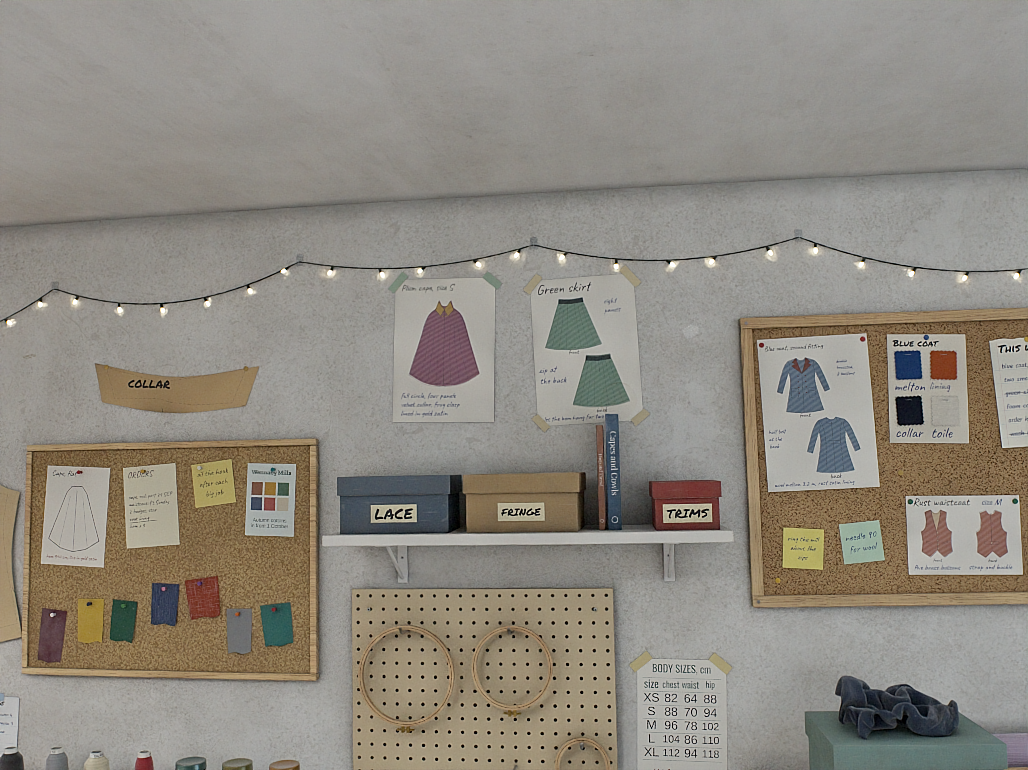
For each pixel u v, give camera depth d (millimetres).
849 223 1687
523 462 1718
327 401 1779
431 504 1558
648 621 1660
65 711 1783
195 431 1806
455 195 1773
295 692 1728
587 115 1381
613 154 1557
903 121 1420
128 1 1011
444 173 1640
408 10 1052
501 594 1675
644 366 1708
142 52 1136
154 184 1659
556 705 1642
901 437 1625
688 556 1663
